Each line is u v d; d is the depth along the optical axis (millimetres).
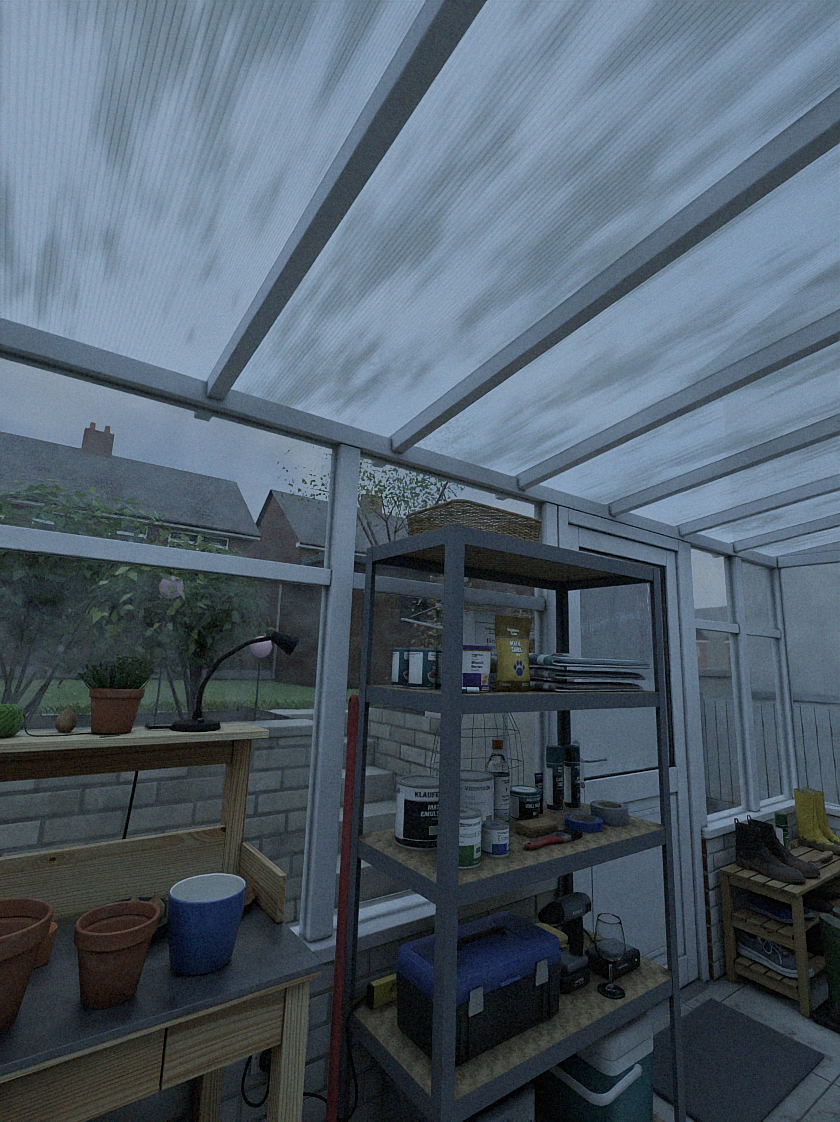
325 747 1558
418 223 1073
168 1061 835
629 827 1685
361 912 1645
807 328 1403
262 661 10143
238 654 9904
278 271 1105
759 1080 1885
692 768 2648
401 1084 1219
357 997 1490
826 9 771
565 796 1900
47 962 940
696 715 2742
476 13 705
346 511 1702
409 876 1296
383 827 3628
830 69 844
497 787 1677
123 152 917
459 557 1337
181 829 2659
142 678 1187
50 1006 825
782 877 2448
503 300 1282
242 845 1296
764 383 1661
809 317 1409
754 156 958
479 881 1246
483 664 1405
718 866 2632
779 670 3456
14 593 2844
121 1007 828
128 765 1194
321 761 1546
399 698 1430
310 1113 1378
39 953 924
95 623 2853
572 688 1576
